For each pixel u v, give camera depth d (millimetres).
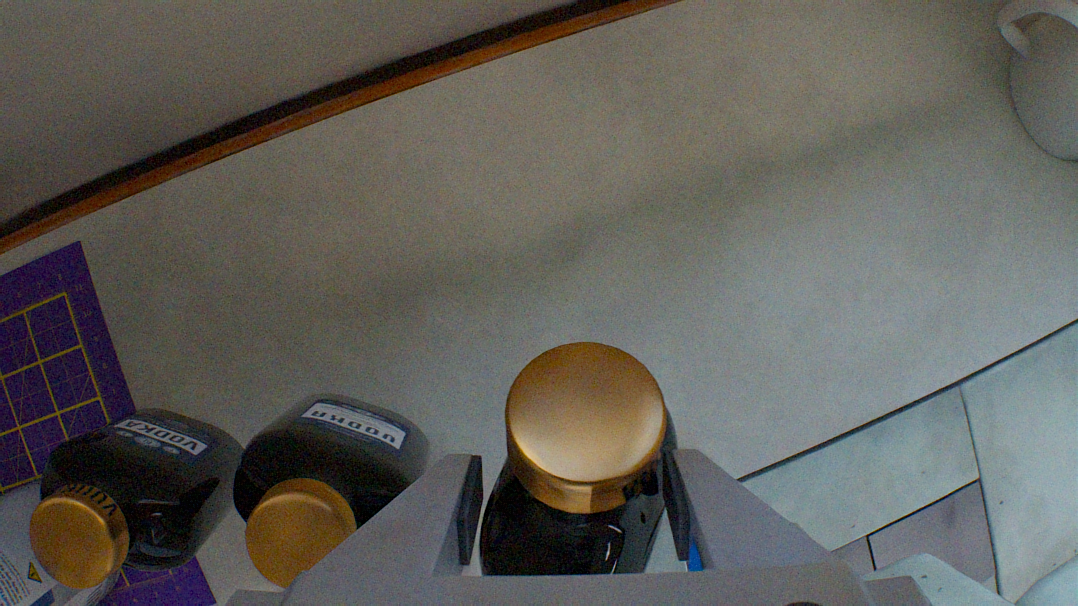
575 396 166
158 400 367
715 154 385
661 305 384
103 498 242
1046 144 387
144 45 248
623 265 382
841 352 390
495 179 377
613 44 381
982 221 395
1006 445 396
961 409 394
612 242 382
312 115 371
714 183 385
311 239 372
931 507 393
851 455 389
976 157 395
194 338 368
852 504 390
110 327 365
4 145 273
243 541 371
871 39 390
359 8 298
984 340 396
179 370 368
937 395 393
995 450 396
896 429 391
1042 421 398
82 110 279
